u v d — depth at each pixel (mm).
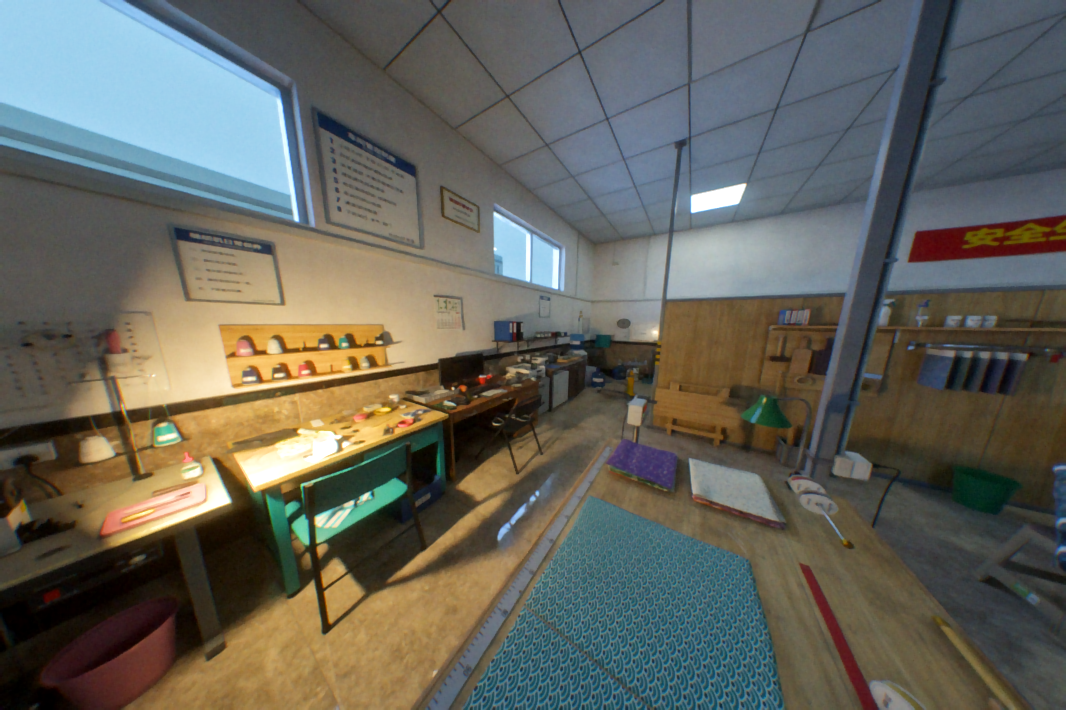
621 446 1140
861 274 779
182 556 821
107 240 969
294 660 866
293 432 1315
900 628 489
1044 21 1375
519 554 1271
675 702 390
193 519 785
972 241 2953
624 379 5268
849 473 841
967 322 1568
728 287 4253
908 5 1313
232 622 973
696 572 595
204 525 1237
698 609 518
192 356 1164
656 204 3534
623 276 5143
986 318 1536
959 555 1293
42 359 887
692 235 4419
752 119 2052
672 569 601
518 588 554
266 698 779
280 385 1428
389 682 816
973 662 428
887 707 373
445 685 405
